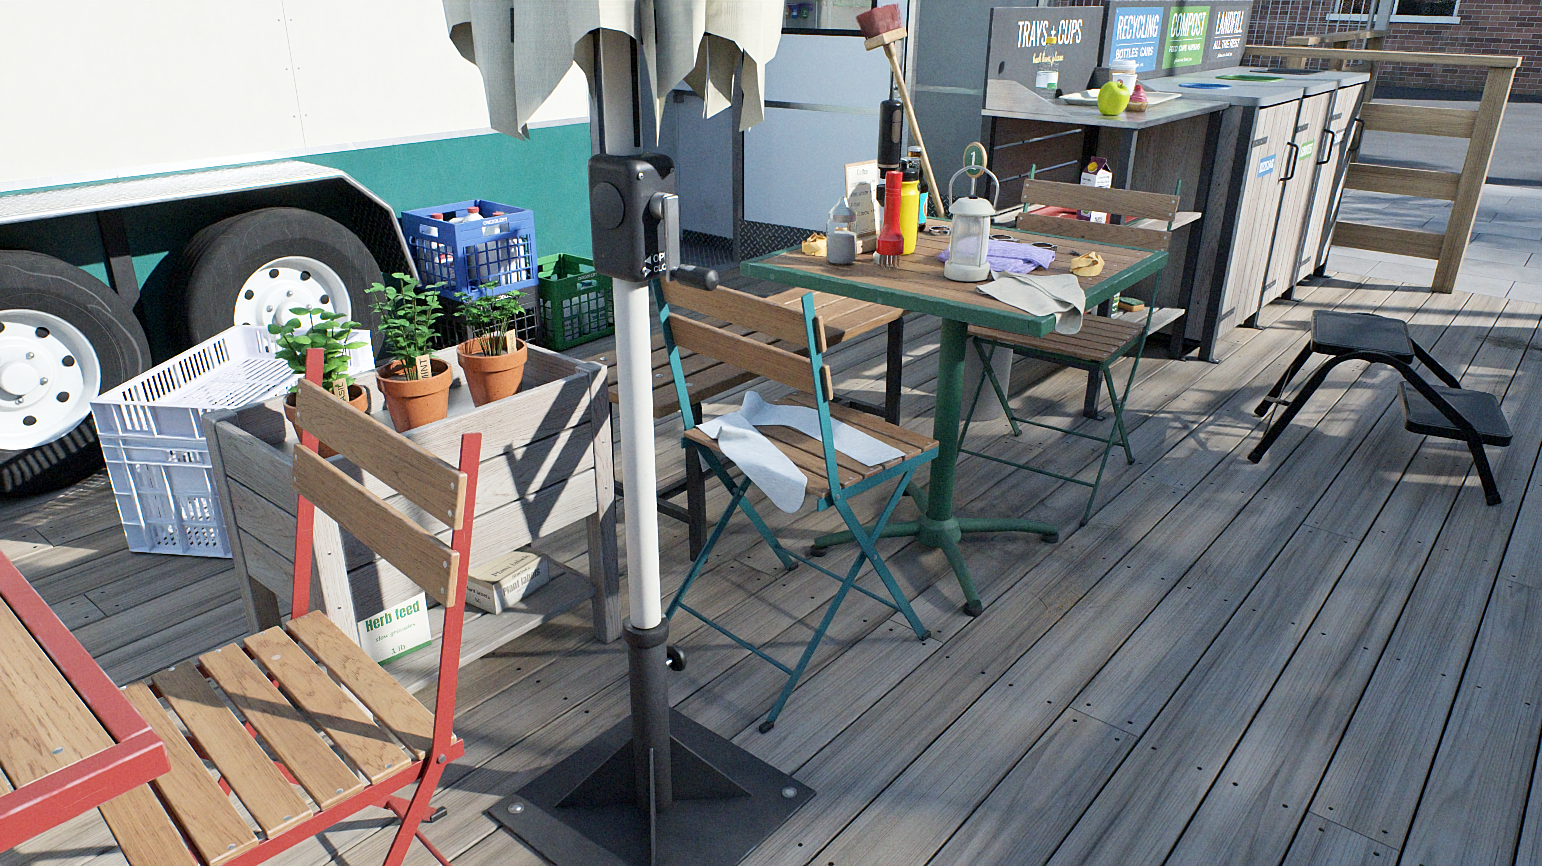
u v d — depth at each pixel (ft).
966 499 9.322
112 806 3.685
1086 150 12.822
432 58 11.965
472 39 4.169
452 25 4.015
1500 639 7.343
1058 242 8.020
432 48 11.932
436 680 6.186
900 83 10.138
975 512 9.094
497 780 5.978
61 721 2.729
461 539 3.770
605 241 4.427
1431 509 9.202
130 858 3.466
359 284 11.056
